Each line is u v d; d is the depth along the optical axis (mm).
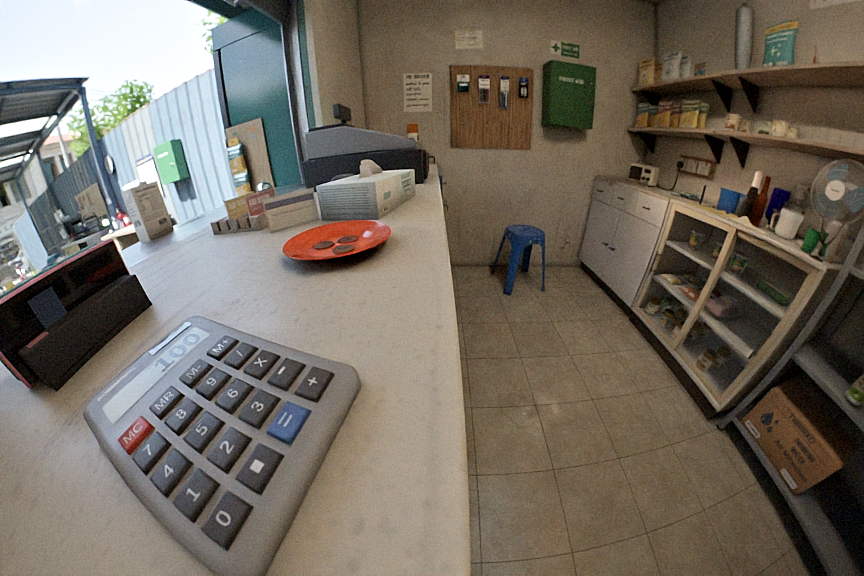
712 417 659
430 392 113
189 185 2222
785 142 364
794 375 421
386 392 115
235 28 789
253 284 222
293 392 100
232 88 968
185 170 2067
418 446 90
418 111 1590
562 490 640
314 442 81
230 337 125
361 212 389
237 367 107
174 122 1830
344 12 1022
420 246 277
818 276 257
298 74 903
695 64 715
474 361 1237
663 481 545
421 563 52
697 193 1054
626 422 800
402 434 95
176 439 71
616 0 901
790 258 364
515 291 1787
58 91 1078
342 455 87
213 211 761
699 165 969
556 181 1738
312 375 106
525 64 1320
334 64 1022
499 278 1970
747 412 529
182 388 93
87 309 123
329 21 878
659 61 1037
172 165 1909
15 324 69
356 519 65
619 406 874
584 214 1839
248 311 181
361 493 73
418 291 194
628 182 1379
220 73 917
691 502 437
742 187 720
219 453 69
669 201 973
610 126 1436
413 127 1480
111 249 165
